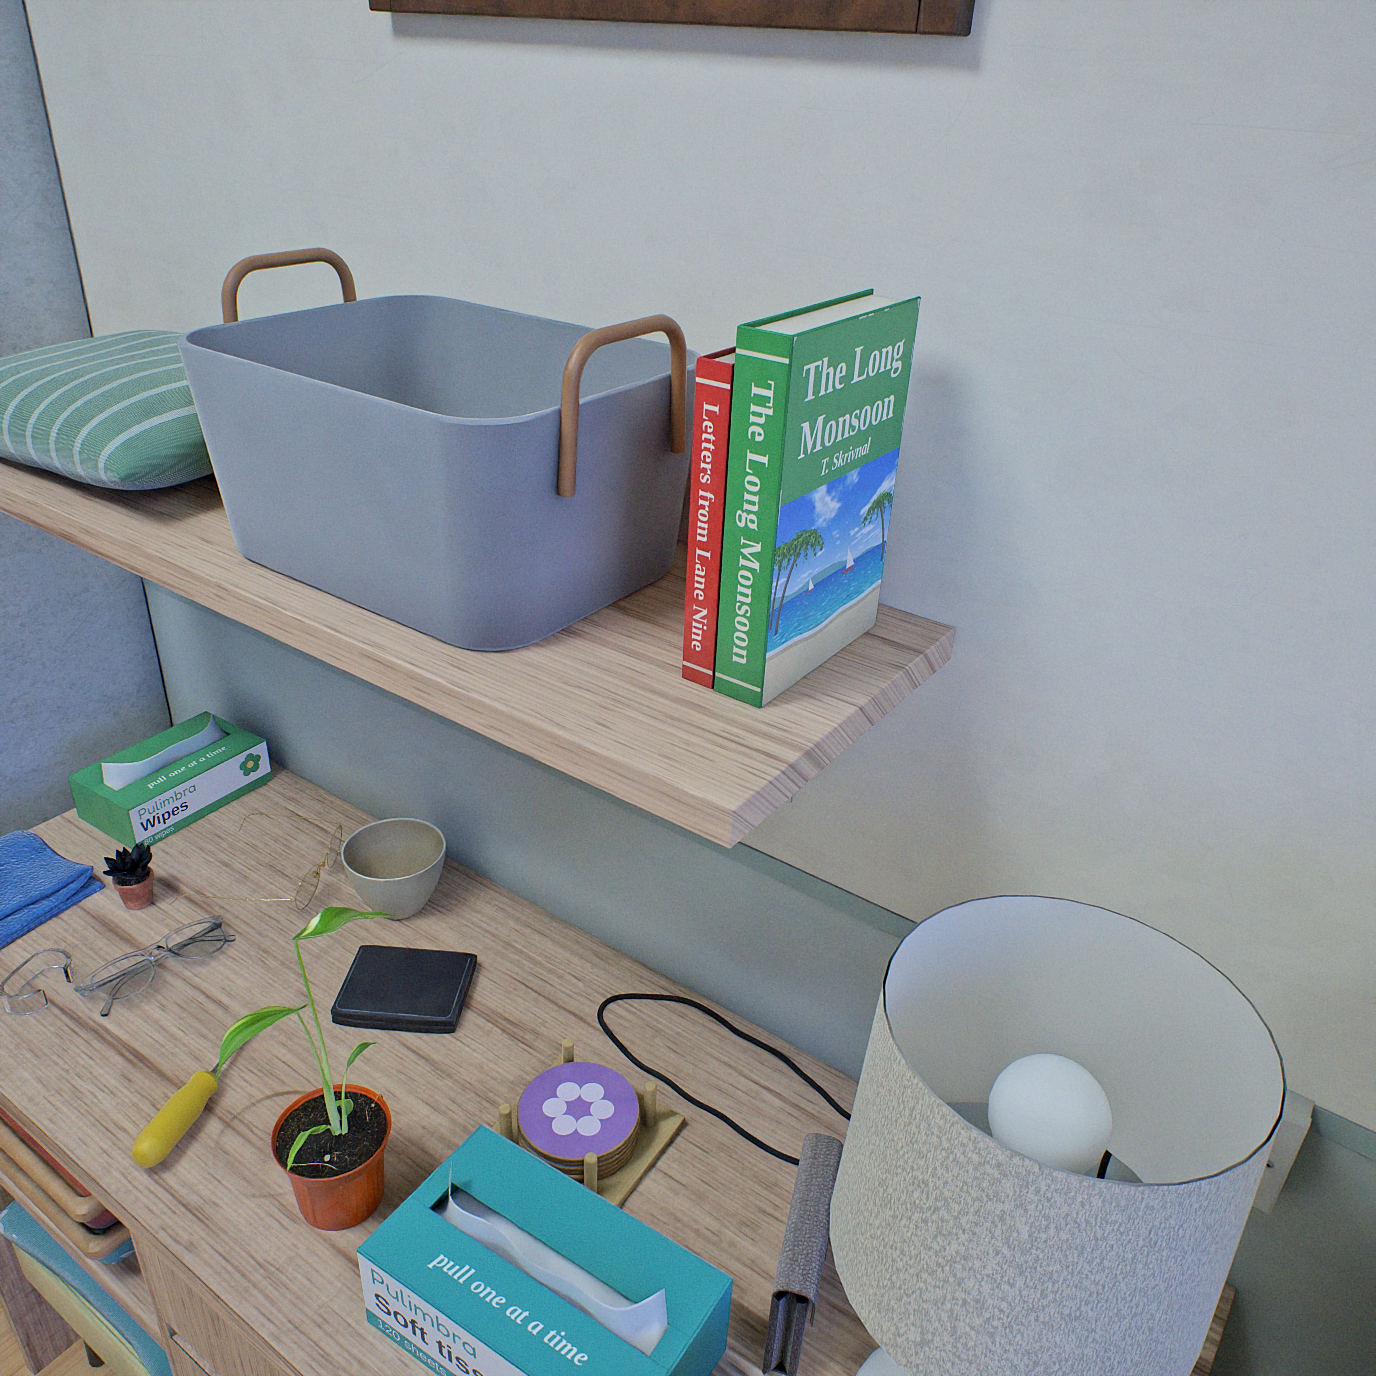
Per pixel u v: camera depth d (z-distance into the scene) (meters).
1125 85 0.592
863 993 0.949
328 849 1.182
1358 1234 0.765
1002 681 0.765
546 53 0.786
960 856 0.839
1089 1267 0.494
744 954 1.017
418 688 0.692
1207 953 0.752
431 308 0.901
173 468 0.855
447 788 1.188
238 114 0.989
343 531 0.722
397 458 0.657
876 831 0.877
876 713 0.697
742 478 0.608
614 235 0.810
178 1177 0.883
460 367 0.906
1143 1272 0.495
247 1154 0.903
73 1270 1.221
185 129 1.037
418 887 1.111
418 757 1.198
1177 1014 0.616
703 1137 0.935
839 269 0.721
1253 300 0.595
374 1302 0.770
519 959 1.105
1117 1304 0.504
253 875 1.196
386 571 0.714
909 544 0.766
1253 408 0.614
